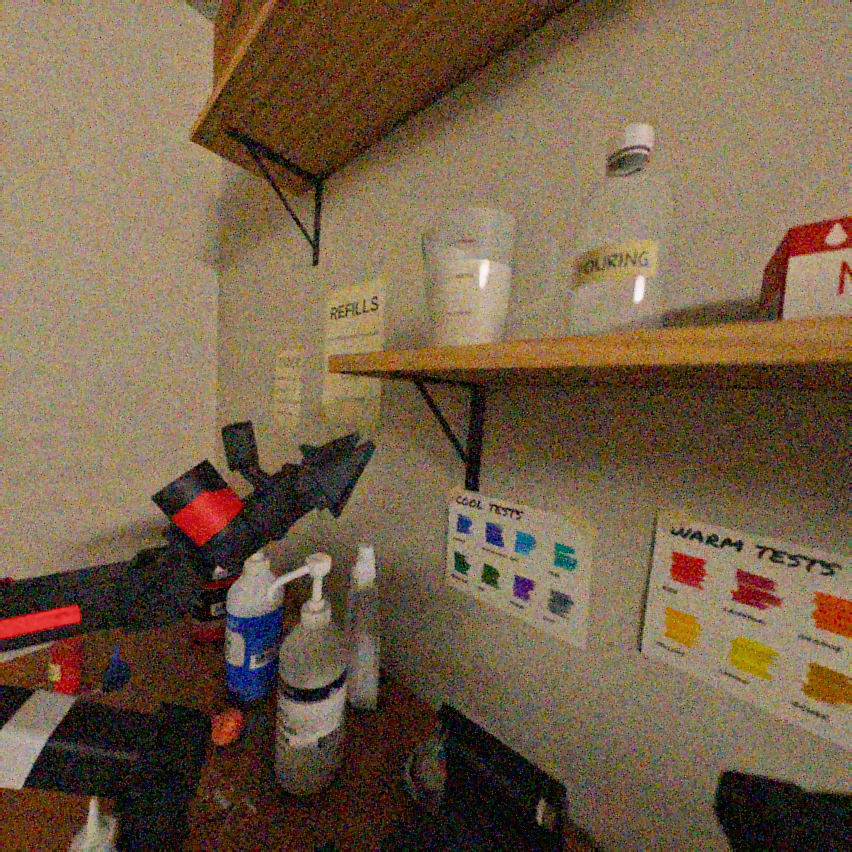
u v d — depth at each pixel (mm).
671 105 376
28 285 969
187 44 1197
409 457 644
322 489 346
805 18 310
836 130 298
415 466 634
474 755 295
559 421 458
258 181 1083
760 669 329
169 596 334
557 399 459
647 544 392
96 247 1066
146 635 714
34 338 985
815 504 307
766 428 327
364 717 559
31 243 967
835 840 134
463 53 512
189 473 343
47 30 958
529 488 486
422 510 623
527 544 487
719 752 351
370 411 718
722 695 349
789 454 317
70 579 338
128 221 1117
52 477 1034
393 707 580
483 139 534
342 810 432
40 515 1022
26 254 962
